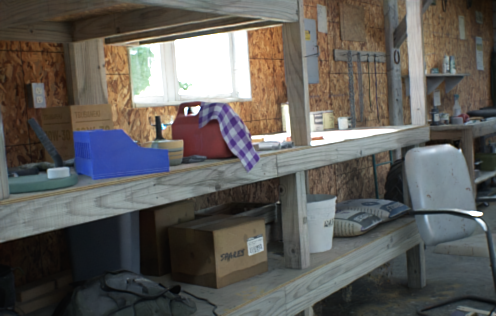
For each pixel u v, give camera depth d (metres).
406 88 6.513
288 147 2.816
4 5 2.336
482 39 8.706
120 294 2.140
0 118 1.632
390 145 3.581
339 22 5.371
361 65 5.707
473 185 6.113
